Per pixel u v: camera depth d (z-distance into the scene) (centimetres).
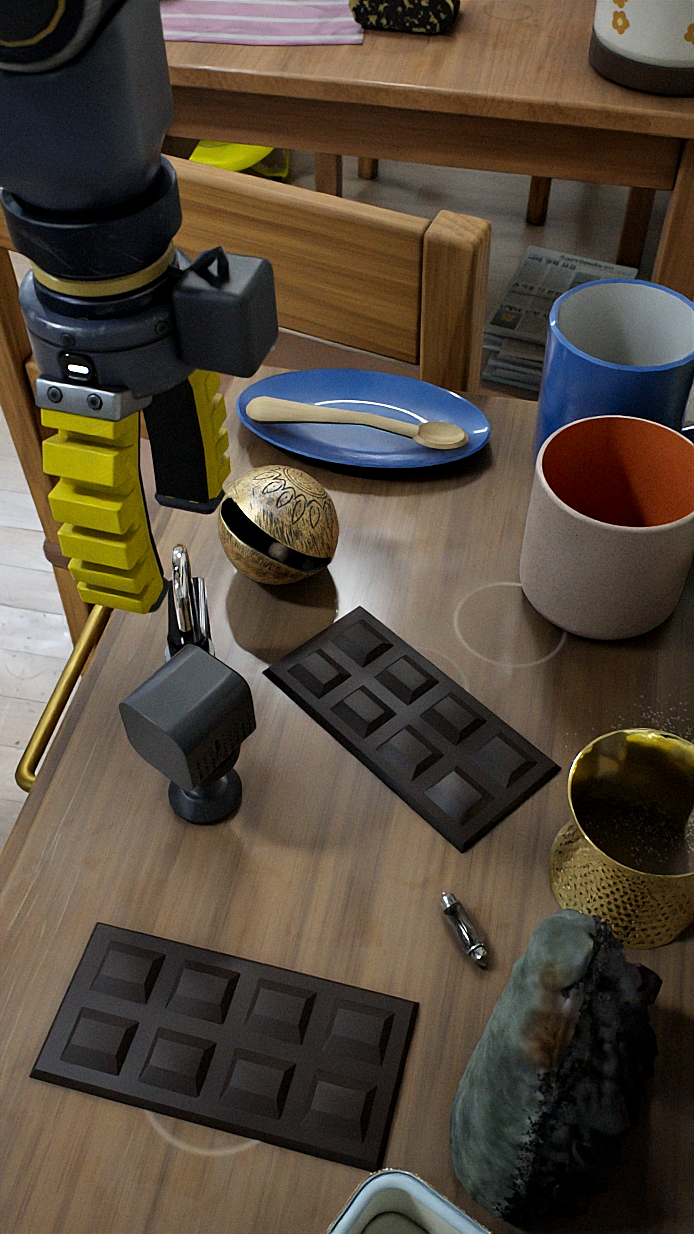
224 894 48.2
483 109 112.8
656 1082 43.3
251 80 115.2
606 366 57.0
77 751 52.8
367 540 61.9
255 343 32.0
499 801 50.8
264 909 47.8
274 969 45.7
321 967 46.2
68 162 28.2
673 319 61.7
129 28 26.9
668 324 62.2
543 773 51.8
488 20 123.1
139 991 44.8
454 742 52.8
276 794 51.4
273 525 55.3
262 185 72.4
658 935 46.5
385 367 131.2
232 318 31.1
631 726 54.1
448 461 64.3
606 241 231.2
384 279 72.6
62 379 32.8
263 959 46.3
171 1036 43.7
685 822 48.2
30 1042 44.1
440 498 64.2
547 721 54.2
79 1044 43.3
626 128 111.4
